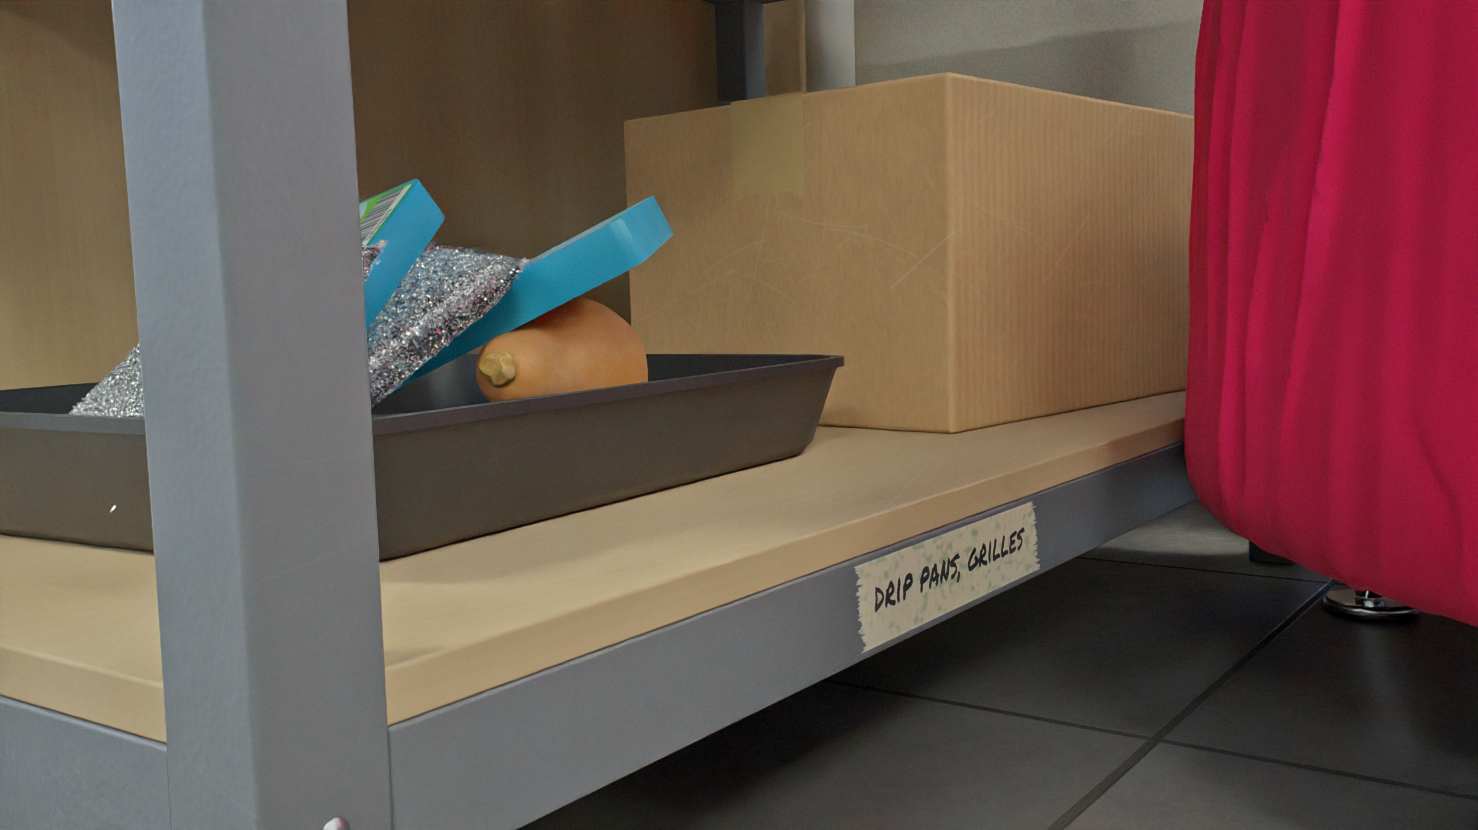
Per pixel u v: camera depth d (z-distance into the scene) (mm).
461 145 896
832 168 664
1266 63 473
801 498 458
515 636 294
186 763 253
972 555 479
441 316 472
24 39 664
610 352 554
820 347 679
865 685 641
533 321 538
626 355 562
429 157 874
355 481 255
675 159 735
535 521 425
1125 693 618
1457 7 369
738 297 712
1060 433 626
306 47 243
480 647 285
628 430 447
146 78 239
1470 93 366
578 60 987
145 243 244
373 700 260
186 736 252
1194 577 849
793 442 554
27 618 318
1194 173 609
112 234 702
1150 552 928
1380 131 401
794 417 549
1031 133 678
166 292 242
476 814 285
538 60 953
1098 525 583
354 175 252
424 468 366
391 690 266
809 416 560
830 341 674
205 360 237
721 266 718
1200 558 905
